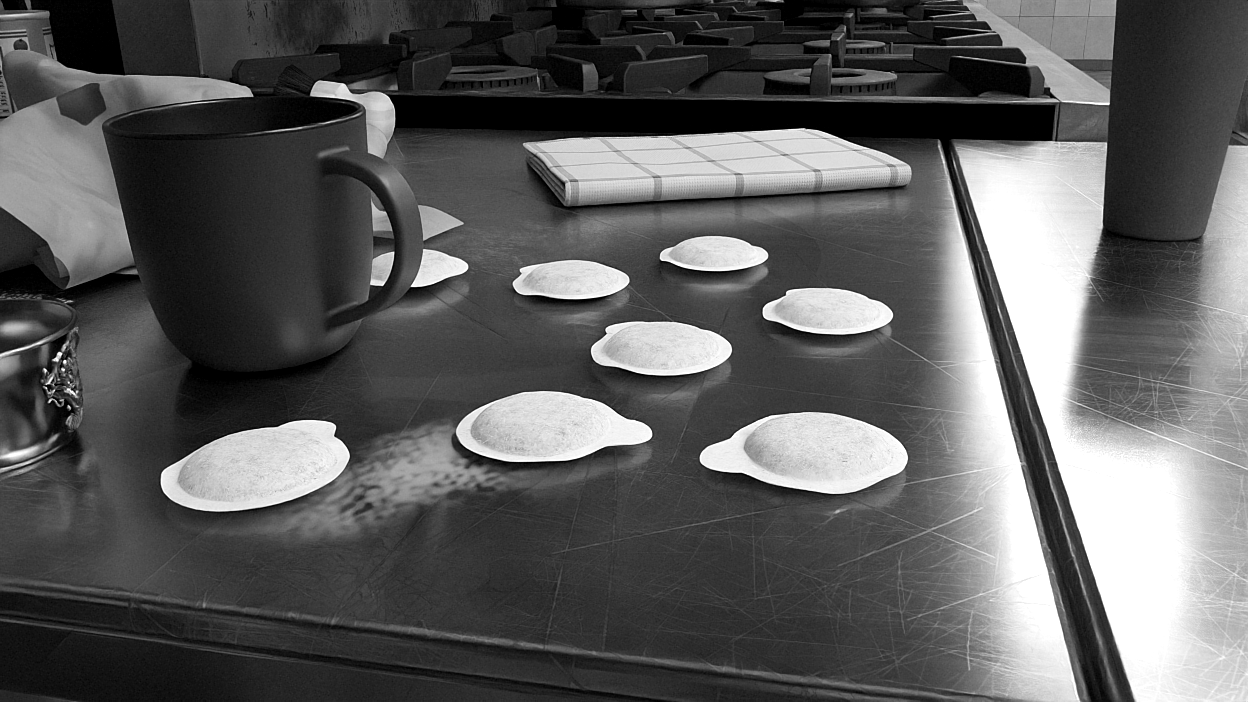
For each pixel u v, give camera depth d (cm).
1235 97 54.5
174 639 27.2
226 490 30.8
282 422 36.9
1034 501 31.0
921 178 73.4
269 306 38.8
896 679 23.5
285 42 120.6
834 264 54.0
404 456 34.2
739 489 31.8
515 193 70.8
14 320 36.9
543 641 25.0
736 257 52.8
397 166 80.2
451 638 25.3
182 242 37.6
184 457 34.4
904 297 48.8
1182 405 37.1
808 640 24.9
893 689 23.3
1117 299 48.1
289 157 37.3
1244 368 40.2
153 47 106.5
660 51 117.0
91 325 46.8
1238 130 462.1
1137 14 54.2
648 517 30.4
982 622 25.4
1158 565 27.7
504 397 38.6
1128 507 30.5
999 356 45.9
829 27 184.9
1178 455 33.5
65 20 113.6
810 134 81.5
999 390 38.6
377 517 30.6
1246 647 24.4
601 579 27.4
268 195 37.3
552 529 29.8
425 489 32.1
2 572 28.1
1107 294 48.8
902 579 27.2
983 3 865.4
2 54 75.0
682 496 31.5
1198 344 42.7
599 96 98.6
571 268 50.2
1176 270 52.2
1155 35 53.7
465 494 31.8
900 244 57.4
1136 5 54.1
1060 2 853.2
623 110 98.5
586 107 99.2
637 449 34.5
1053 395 38.1
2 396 32.6
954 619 25.6
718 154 74.9
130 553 28.9
